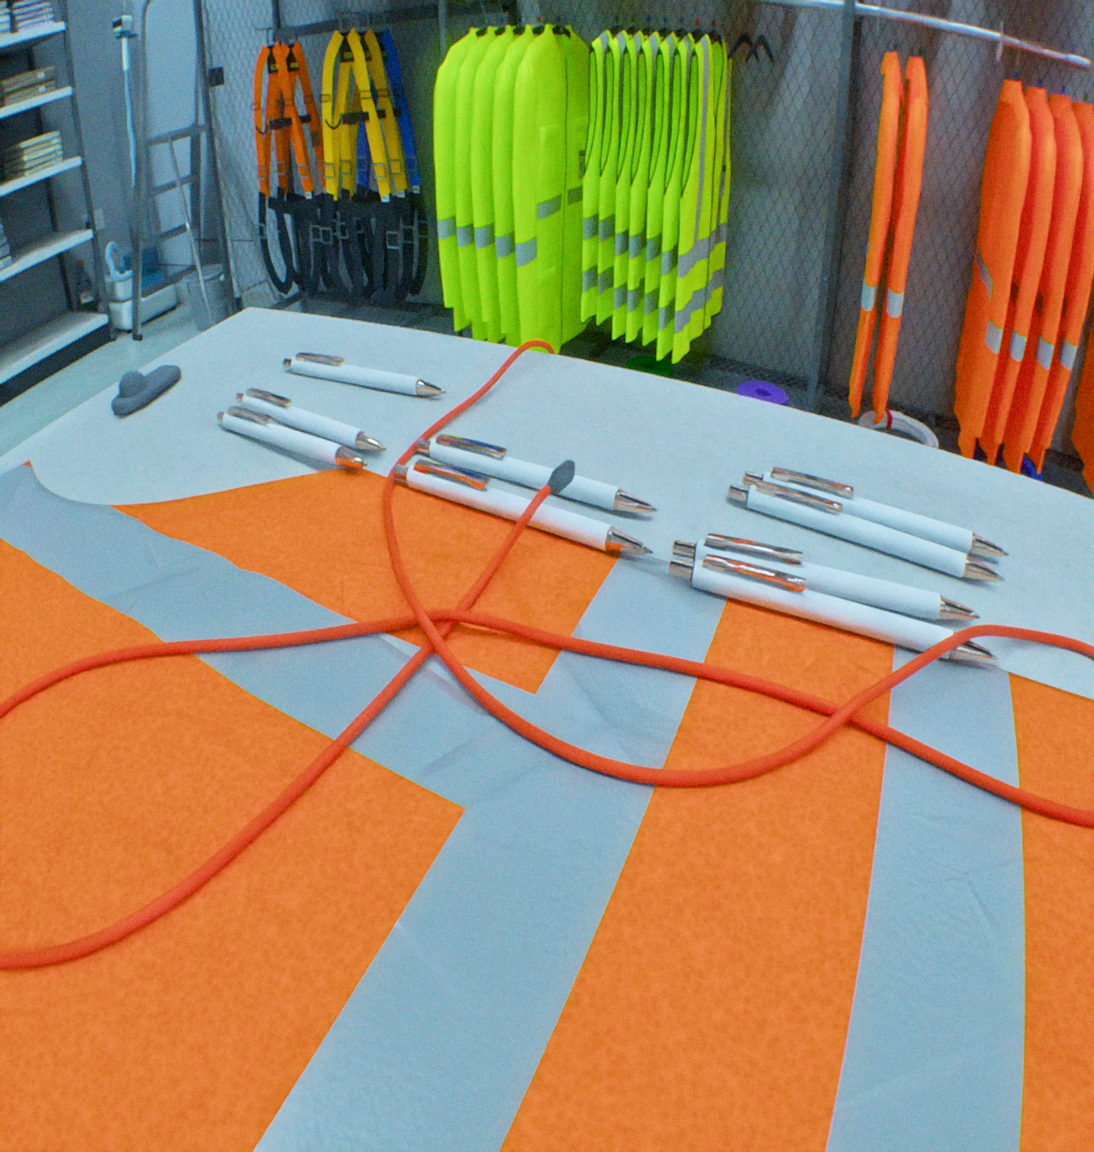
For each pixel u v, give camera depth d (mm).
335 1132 143
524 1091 152
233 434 414
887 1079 148
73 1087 142
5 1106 133
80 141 2742
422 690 249
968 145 1761
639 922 185
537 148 1866
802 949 176
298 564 305
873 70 1782
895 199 1828
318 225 2596
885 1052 153
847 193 1960
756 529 330
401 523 329
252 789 216
